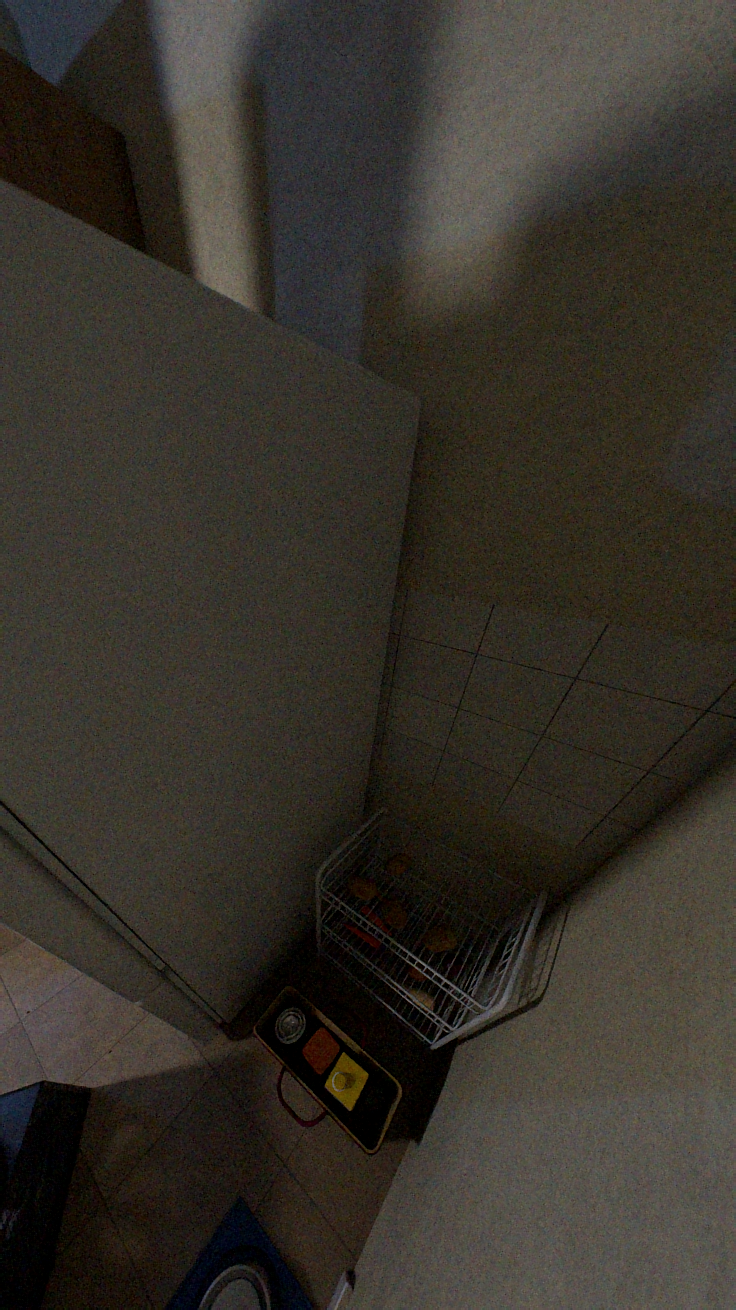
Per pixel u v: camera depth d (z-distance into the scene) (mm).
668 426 349
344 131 376
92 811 341
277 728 507
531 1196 331
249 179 446
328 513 394
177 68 432
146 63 448
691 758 484
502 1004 548
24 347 185
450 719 697
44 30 497
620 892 520
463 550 521
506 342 385
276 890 782
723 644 406
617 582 434
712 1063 239
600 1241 241
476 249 364
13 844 303
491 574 515
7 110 433
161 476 257
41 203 169
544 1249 282
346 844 782
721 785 427
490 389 413
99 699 297
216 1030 908
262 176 437
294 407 309
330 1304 633
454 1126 609
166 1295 642
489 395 416
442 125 337
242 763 483
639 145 284
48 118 456
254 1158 782
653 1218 218
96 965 447
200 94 432
